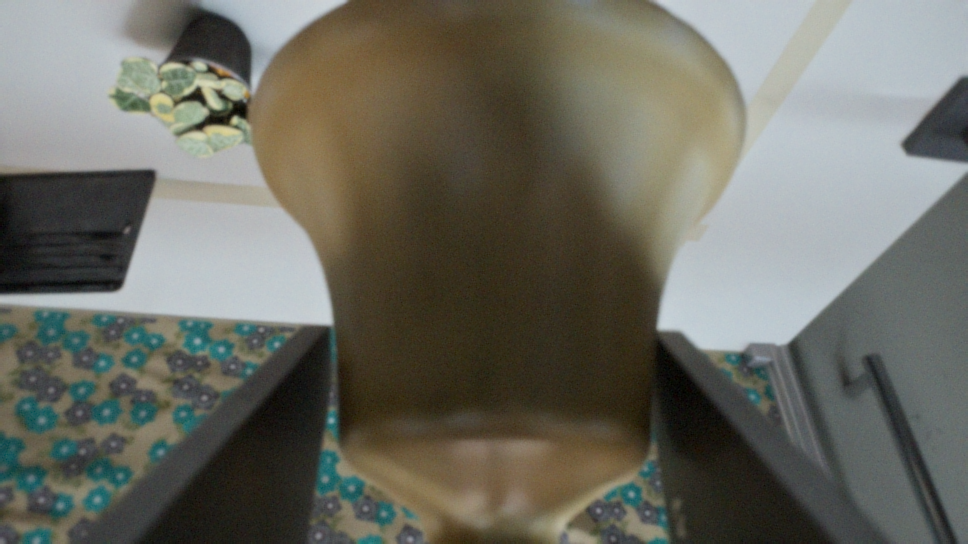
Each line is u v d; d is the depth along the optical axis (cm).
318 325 11.0
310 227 10.9
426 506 9.1
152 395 55.1
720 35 39.3
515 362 8.3
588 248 9.0
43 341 55.9
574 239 8.9
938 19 39.0
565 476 8.7
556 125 8.9
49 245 41.9
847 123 45.2
